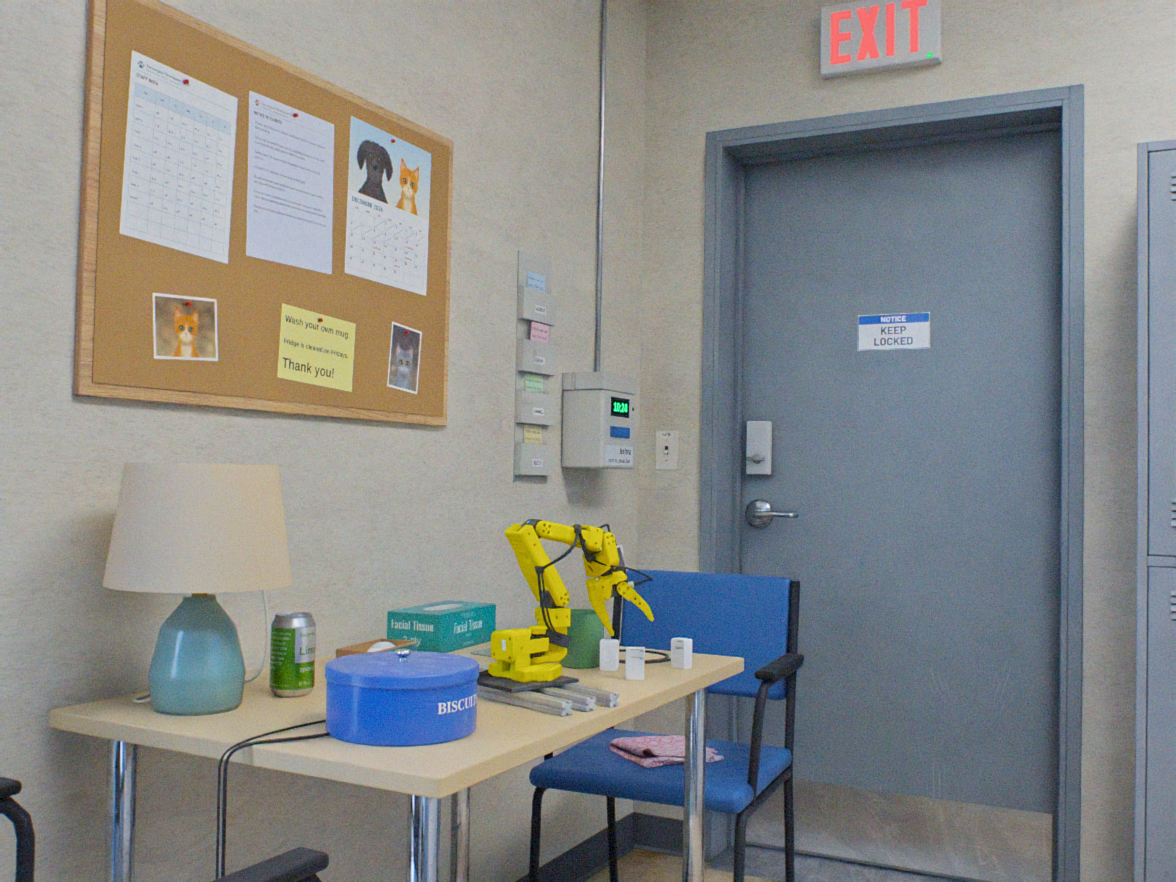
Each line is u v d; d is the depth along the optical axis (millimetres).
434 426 2402
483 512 2573
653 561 3287
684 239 3280
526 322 2735
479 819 2559
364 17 2189
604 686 1814
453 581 2466
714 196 3229
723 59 3244
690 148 3282
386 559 2256
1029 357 2980
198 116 1792
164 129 1731
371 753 1349
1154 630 2302
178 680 1525
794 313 3281
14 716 1526
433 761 1317
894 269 3153
